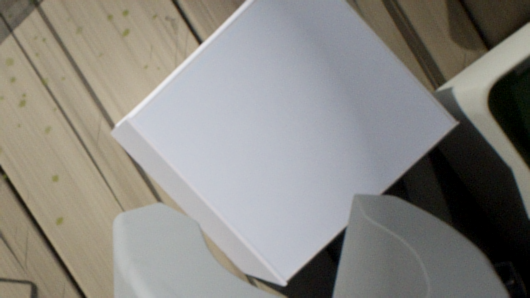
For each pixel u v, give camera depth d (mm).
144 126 308
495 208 356
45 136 372
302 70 306
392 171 309
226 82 306
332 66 305
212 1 365
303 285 378
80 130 372
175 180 327
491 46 368
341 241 375
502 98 361
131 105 371
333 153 308
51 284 379
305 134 308
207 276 178
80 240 377
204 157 309
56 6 367
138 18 367
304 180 310
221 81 306
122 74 369
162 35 367
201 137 308
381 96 306
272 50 305
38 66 369
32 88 370
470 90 324
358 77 306
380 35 366
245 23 304
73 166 374
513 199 338
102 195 375
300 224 311
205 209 323
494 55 346
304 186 310
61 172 374
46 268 378
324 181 310
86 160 373
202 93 307
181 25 367
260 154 309
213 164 309
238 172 310
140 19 367
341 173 309
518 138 362
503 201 346
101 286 379
